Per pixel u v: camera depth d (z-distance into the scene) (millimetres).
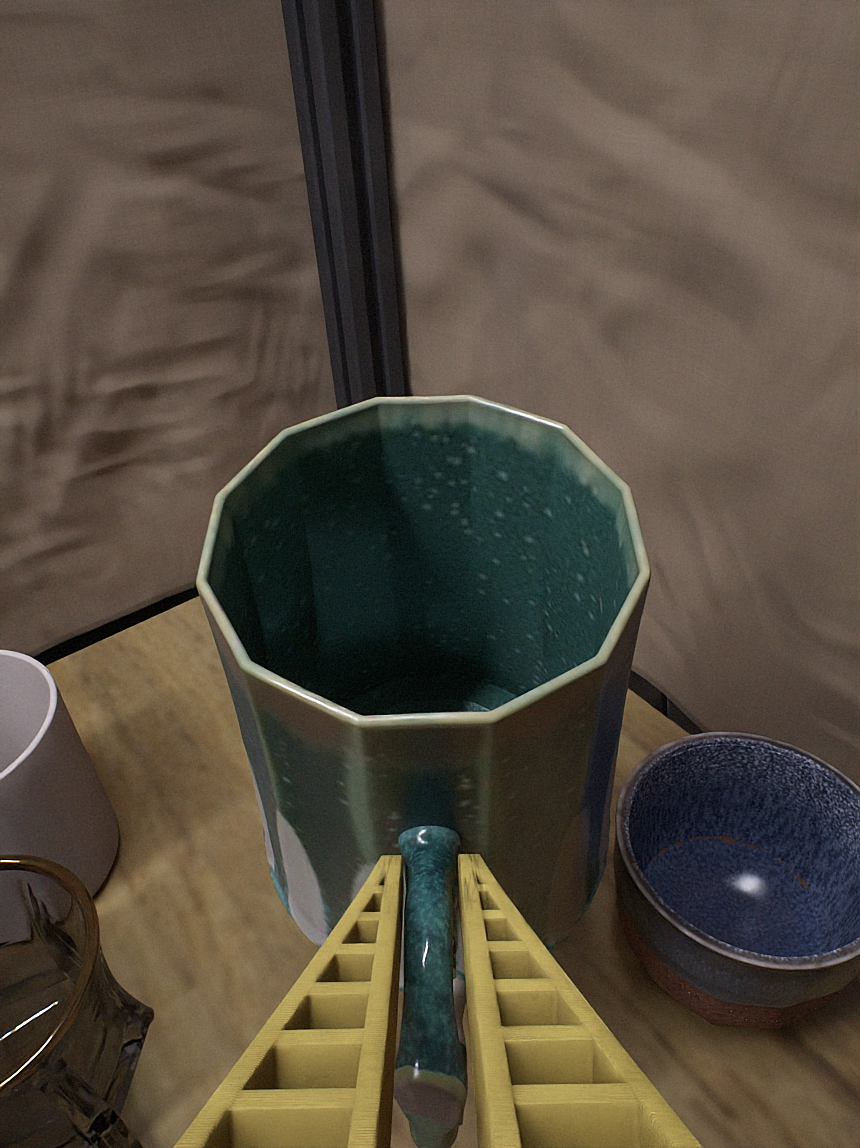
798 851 312
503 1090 83
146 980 315
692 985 264
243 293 427
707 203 282
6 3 315
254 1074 87
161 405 429
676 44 266
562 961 313
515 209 357
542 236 345
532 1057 92
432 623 249
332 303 439
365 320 434
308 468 184
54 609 454
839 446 275
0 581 427
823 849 300
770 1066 281
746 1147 264
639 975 307
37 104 336
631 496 162
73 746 318
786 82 241
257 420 467
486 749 136
